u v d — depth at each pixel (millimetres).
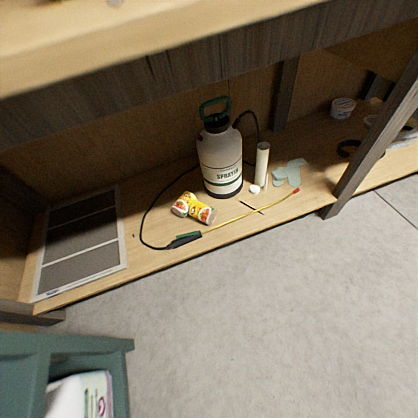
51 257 906
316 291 841
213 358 765
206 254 1003
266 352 752
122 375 678
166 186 1057
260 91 1018
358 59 650
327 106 1235
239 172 872
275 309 826
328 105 1232
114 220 972
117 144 990
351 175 751
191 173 1084
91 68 238
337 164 973
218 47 297
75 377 549
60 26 233
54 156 936
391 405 632
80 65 232
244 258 964
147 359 793
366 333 740
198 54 296
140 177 1124
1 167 877
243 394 696
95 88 287
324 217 994
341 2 304
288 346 752
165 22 228
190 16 231
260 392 693
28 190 982
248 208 906
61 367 717
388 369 679
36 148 885
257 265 936
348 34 344
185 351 790
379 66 600
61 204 1068
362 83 1187
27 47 209
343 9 312
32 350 416
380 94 1301
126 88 299
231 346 778
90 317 914
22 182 982
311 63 992
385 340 722
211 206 942
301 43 330
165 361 781
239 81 946
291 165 1001
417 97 525
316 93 1137
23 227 1050
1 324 789
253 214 885
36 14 310
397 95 524
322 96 1166
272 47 321
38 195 1037
